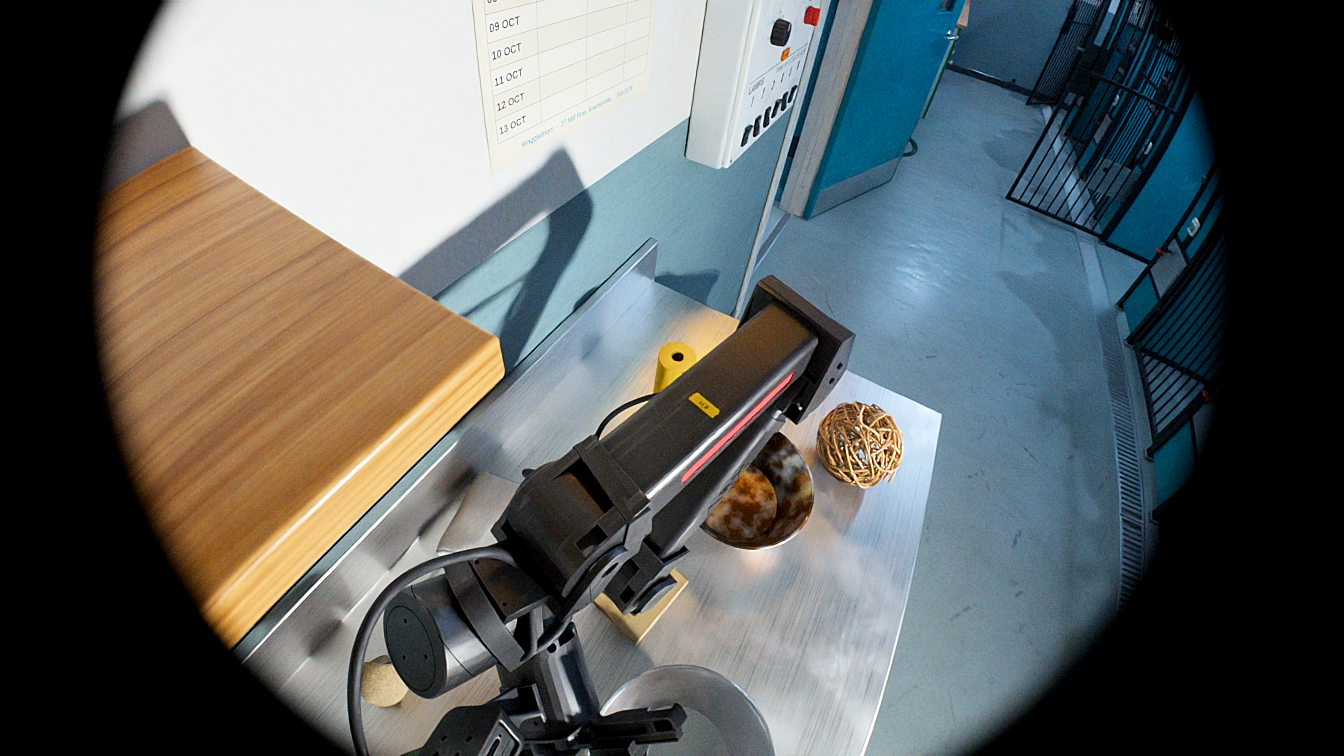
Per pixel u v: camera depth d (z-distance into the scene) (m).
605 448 0.310
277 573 0.110
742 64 0.749
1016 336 2.276
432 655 0.235
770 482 0.675
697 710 0.468
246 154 0.269
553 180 0.568
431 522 0.588
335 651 0.465
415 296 0.171
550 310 0.687
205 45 0.223
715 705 0.457
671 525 0.446
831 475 0.669
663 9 0.624
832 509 0.657
